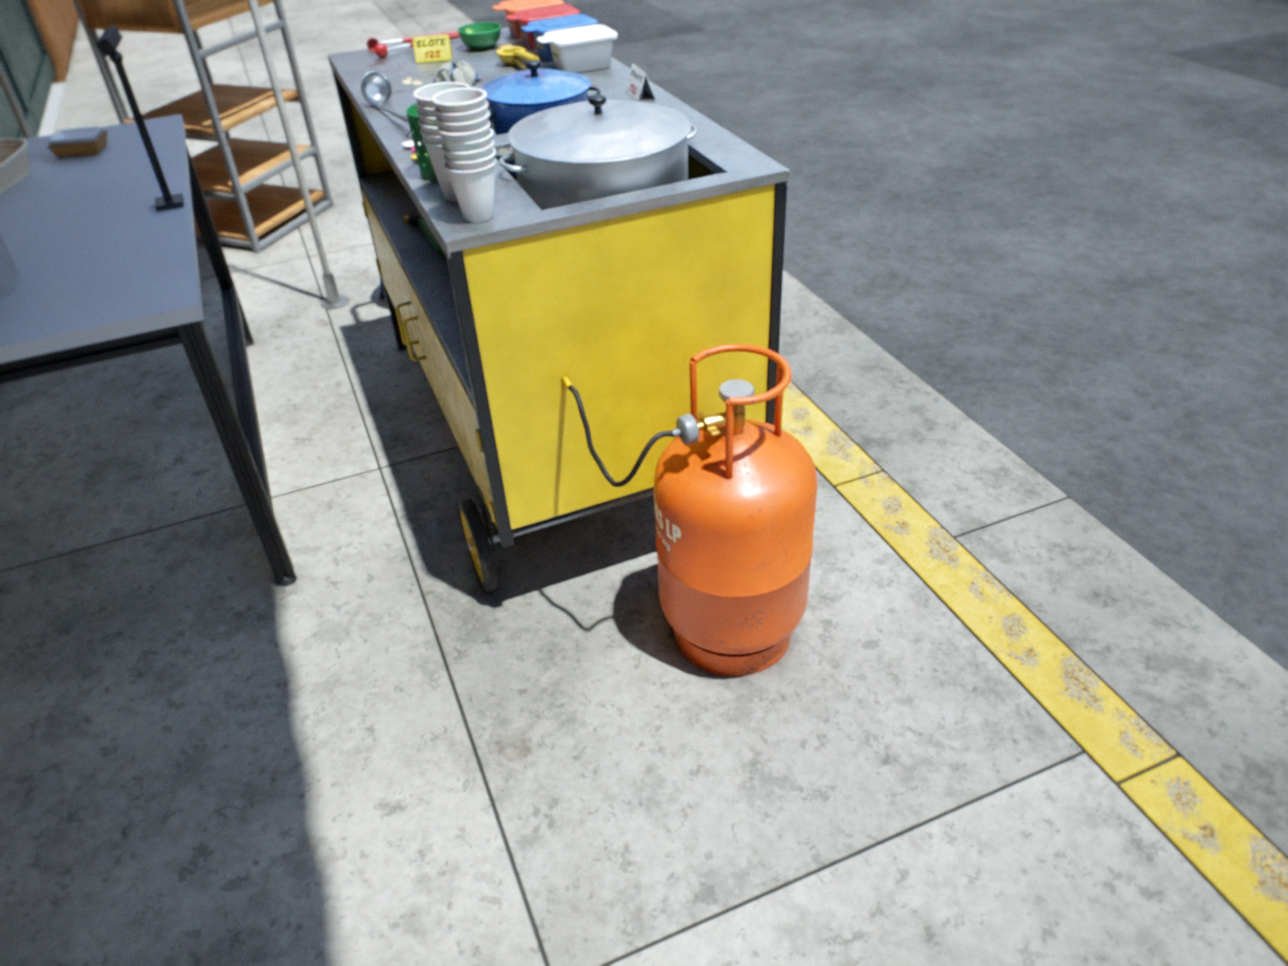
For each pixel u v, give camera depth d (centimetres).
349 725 191.7
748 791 175.6
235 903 163.2
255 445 231.7
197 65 329.9
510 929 157.4
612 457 196.6
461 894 162.6
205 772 184.5
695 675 197.6
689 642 196.9
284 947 156.9
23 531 245.0
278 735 190.6
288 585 224.4
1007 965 149.2
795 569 180.1
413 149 190.1
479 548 205.7
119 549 237.7
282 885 165.4
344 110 261.4
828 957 151.5
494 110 202.3
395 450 265.3
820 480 246.1
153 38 665.5
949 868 162.2
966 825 168.2
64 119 525.0
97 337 175.3
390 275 261.1
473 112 149.0
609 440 193.7
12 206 223.4
